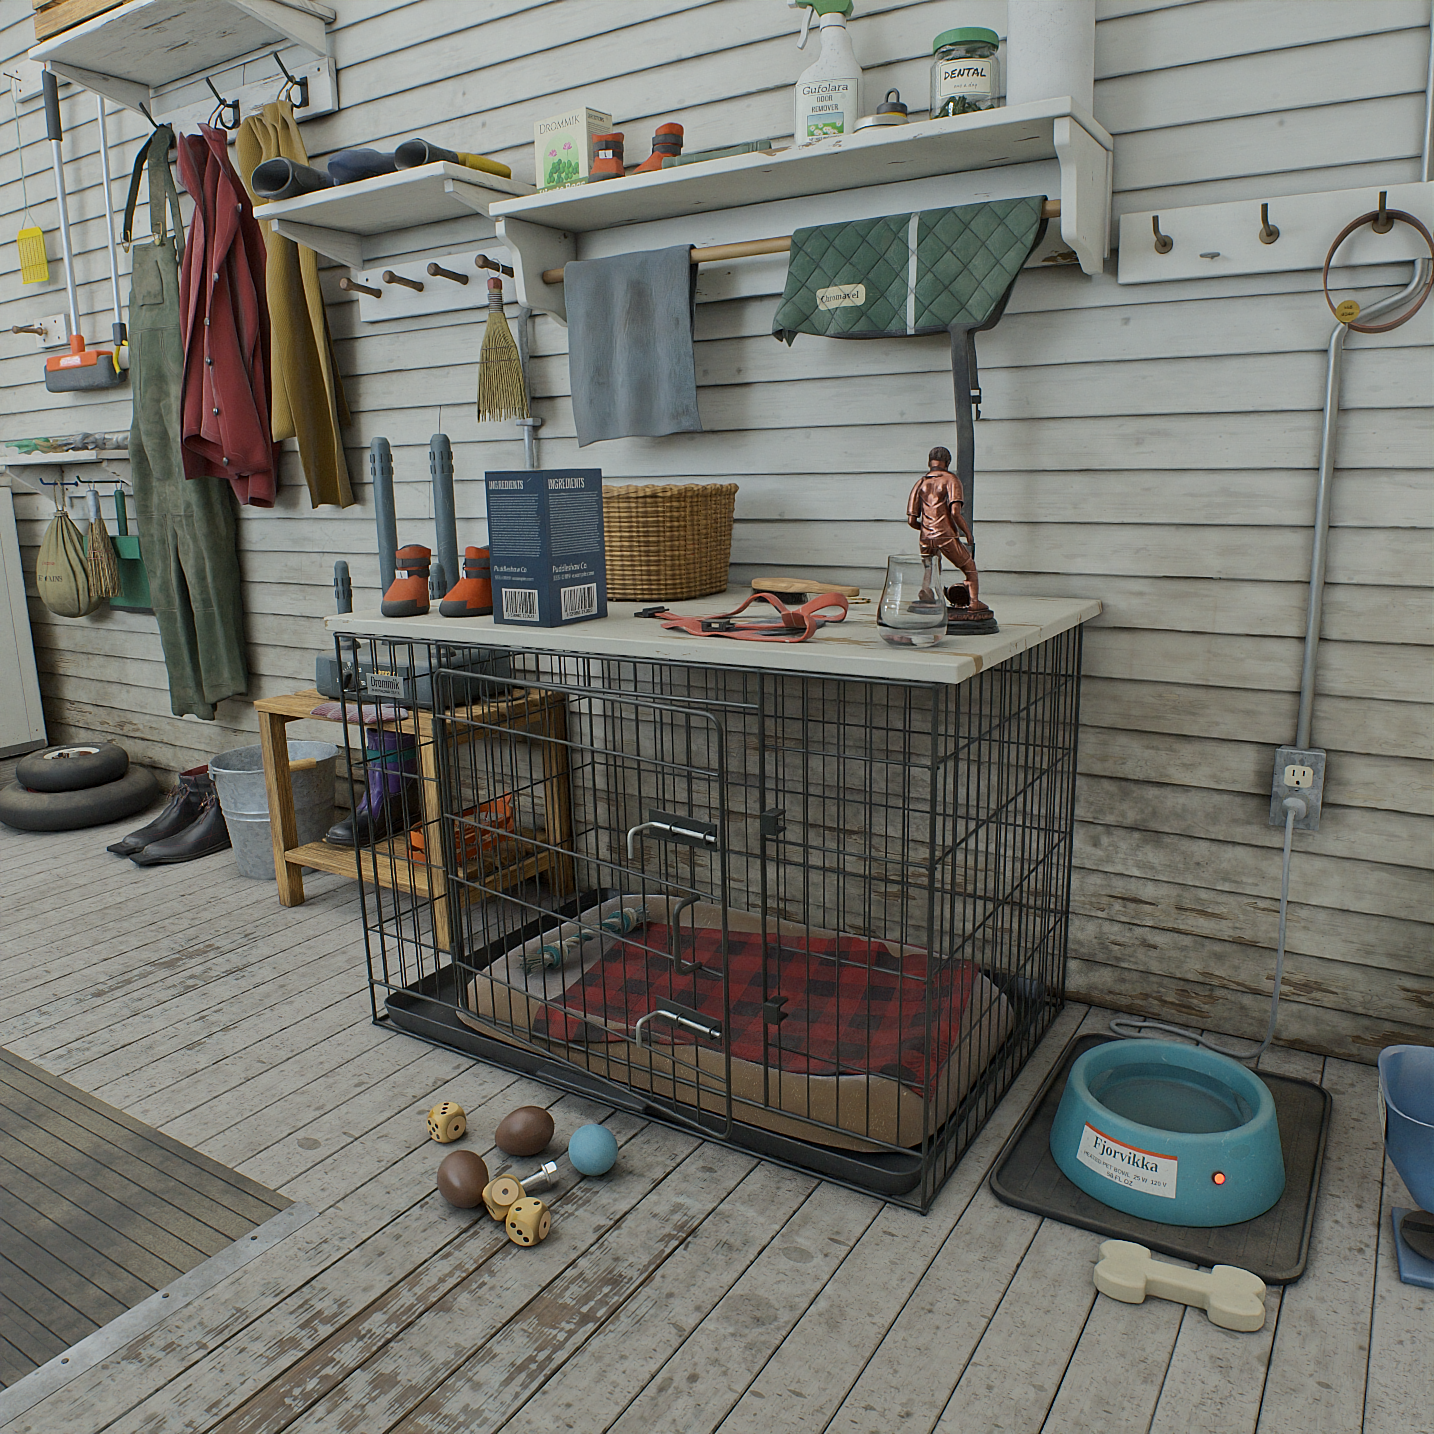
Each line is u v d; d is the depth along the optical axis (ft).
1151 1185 4.042
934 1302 3.710
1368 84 4.342
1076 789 5.570
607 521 5.490
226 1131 4.773
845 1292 3.768
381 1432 3.224
